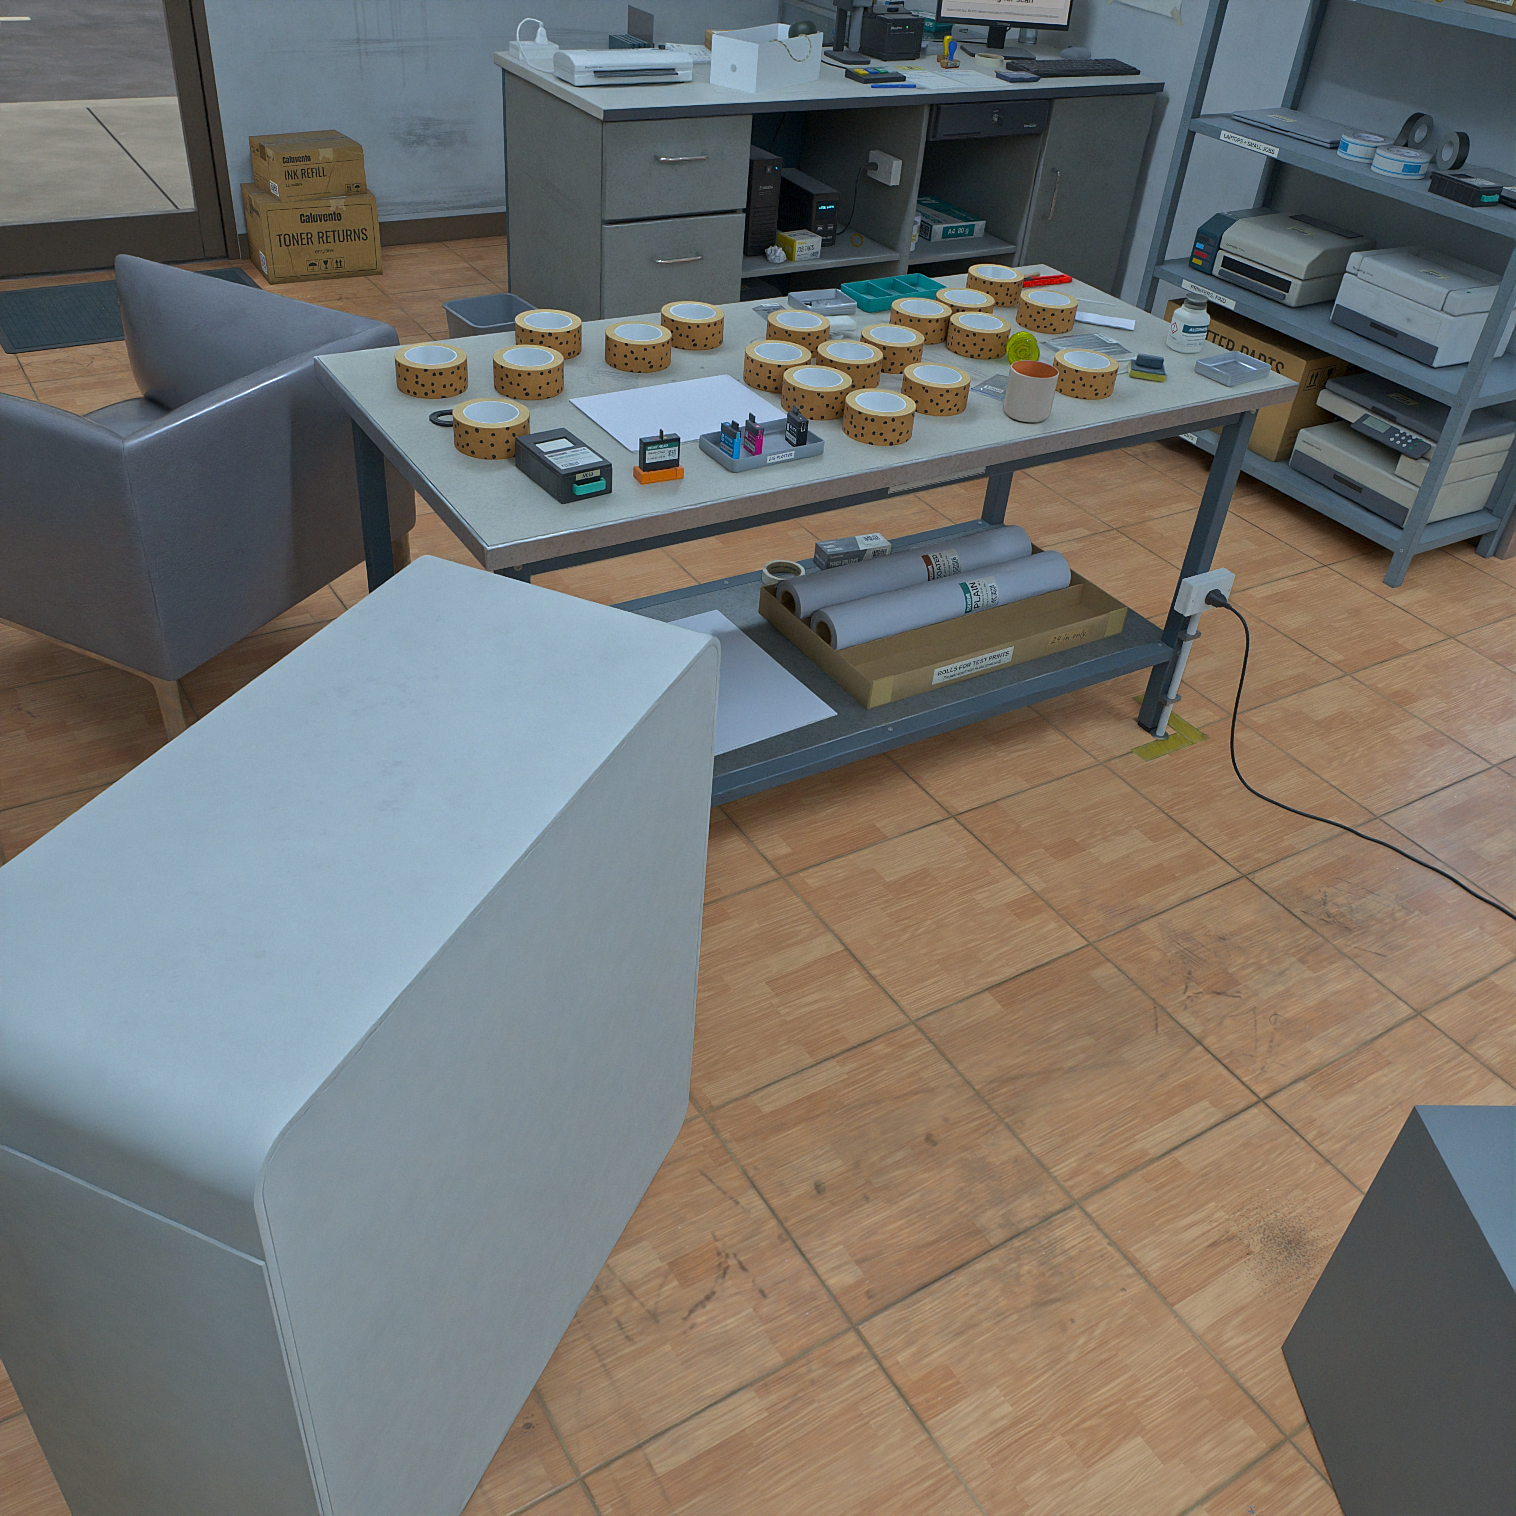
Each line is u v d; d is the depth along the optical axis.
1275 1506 1.700
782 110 3.696
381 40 4.860
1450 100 3.656
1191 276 4.003
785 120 4.423
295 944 1.115
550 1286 1.676
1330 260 3.797
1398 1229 1.593
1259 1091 2.233
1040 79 4.205
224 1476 1.268
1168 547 3.761
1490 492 3.845
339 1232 1.103
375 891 1.172
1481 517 3.793
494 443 2.015
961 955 2.429
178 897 1.147
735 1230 1.949
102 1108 0.995
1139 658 2.856
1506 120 3.549
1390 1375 1.601
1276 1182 2.091
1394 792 2.929
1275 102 4.089
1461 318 3.454
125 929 1.113
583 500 1.950
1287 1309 1.920
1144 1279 1.939
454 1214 1.320
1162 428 2.424
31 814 2.527
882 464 2.128
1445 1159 1.510
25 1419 1.662
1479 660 3.405
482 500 1.925
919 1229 1.975
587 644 1.507
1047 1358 1.832
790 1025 2.265
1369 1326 1.648
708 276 3.864
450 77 5.050
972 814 2.752
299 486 2.505
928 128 4.012
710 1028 2.246
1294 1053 2.306
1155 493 4.033
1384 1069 2.294
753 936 2.425
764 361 2.296
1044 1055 2.258
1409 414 3.649
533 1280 1.607
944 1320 1.864
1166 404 2.423
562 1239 1.666
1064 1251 1.965
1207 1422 1.779
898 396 2.220
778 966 2.371
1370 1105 2.229
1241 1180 2.089
